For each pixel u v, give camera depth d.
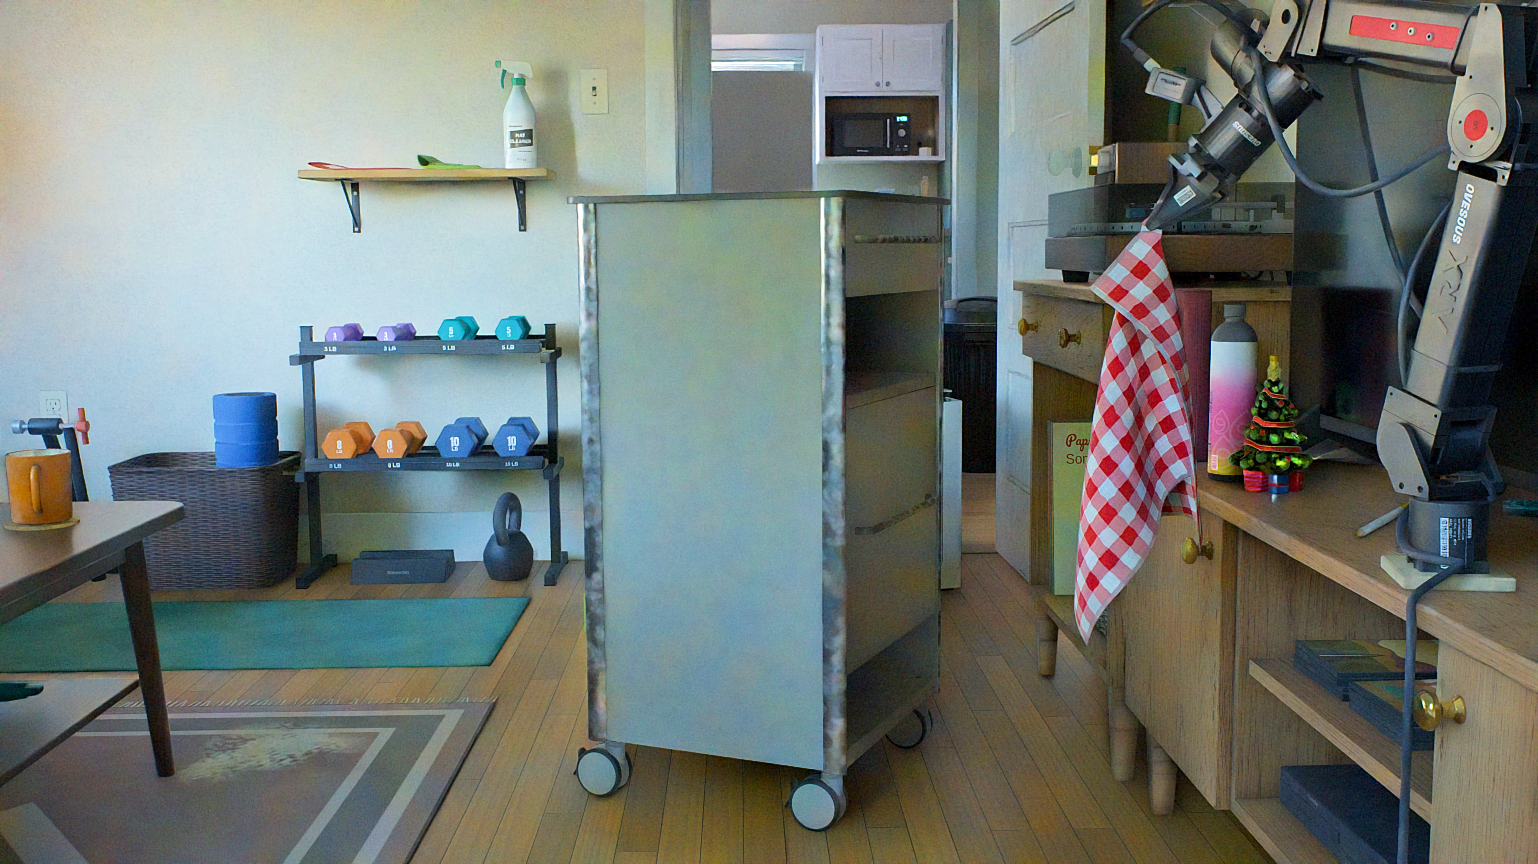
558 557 3.770
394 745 2.460
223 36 3.797
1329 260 1.813
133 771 2.347
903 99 9.489
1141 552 1.505
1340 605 1.718
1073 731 2.521
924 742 2.471
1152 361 1.524
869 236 2.030
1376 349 1.681
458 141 3.839
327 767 2.358
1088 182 3.021
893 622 2.242
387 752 2.426
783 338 2.032
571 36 3.815
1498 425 1.412
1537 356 1.341
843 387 2.003
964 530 4.325
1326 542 1.434
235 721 2.594
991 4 5.921
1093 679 2.823
